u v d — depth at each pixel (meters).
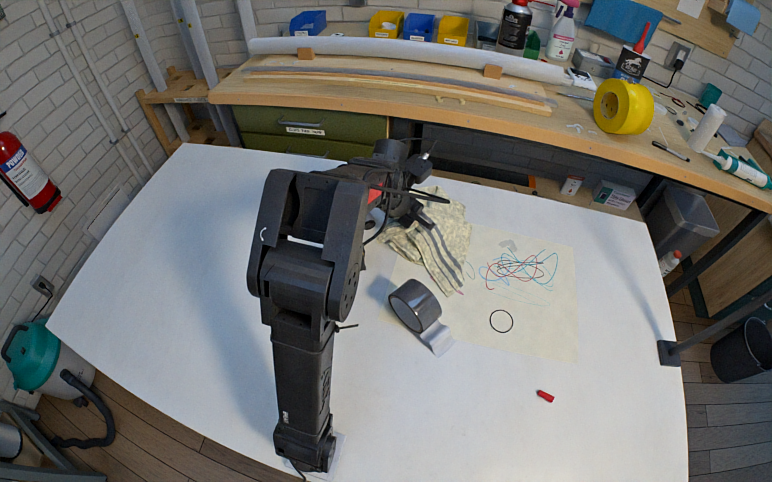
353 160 0.439
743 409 0.832
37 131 0.929
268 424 0.475
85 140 1.200
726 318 0.352
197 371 0.529
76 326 0.569
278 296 0.245
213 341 0.569
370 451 0.448
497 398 0.492
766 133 0.817
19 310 0.932
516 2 0.745
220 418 0.476
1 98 0.719
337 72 0.816
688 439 0.839
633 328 0.544
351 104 0.779
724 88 0.839
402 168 0.538
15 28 0.671
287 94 0.800
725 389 0.925
